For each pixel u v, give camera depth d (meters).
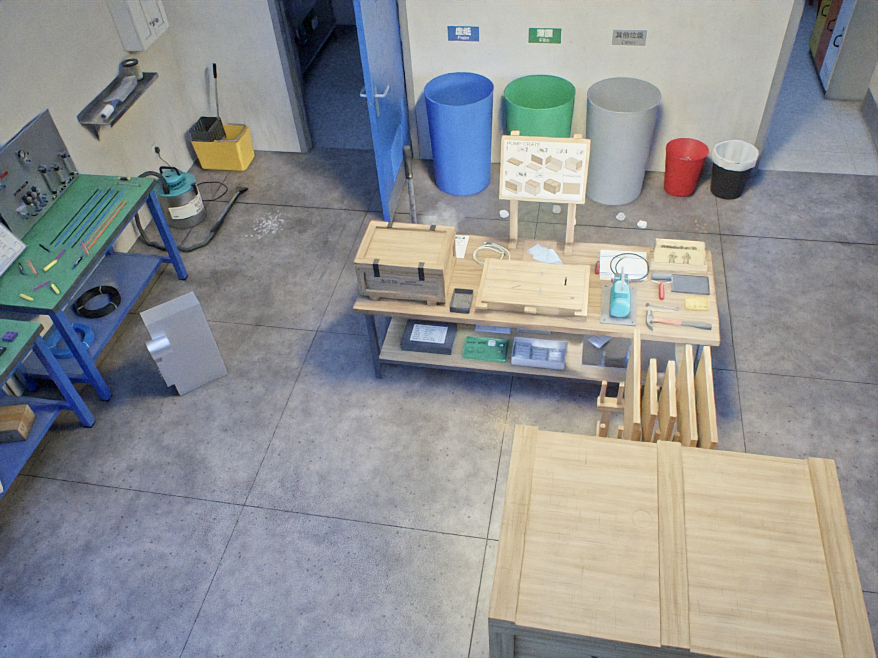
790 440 3.978
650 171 5.800
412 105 5.765
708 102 5.324
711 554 2.568
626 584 2.510
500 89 5.545
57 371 3.974
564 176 3.842
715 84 5.222
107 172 5.145
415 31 5.343
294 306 4.941
